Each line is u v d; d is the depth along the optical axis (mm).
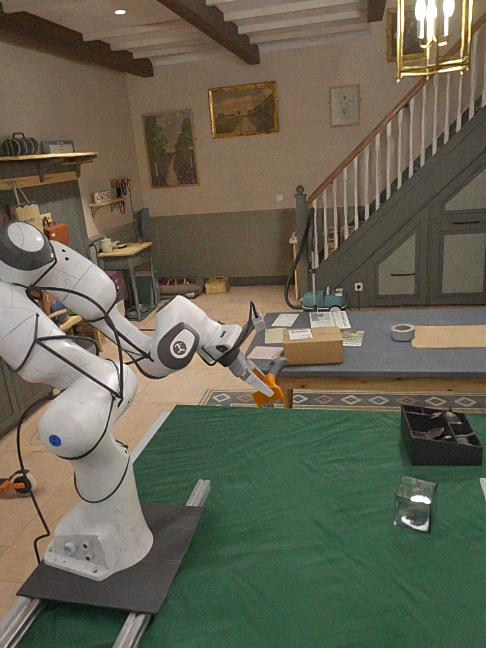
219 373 4280
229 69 6139
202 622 961
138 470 1444
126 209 6375
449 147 4958
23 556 2456
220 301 6324
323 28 5306
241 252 6824
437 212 5164
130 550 1058
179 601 1011
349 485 1305
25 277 1013
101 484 1002
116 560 1043
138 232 6697
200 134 6443
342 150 6181
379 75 5854
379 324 2773
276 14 4365
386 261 5418
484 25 5515
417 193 5143
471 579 1004
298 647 898
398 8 2204
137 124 6555
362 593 993
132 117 6540
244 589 1025
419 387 2315
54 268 1076
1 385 3497
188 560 1110
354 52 5830
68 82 5137
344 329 2744
